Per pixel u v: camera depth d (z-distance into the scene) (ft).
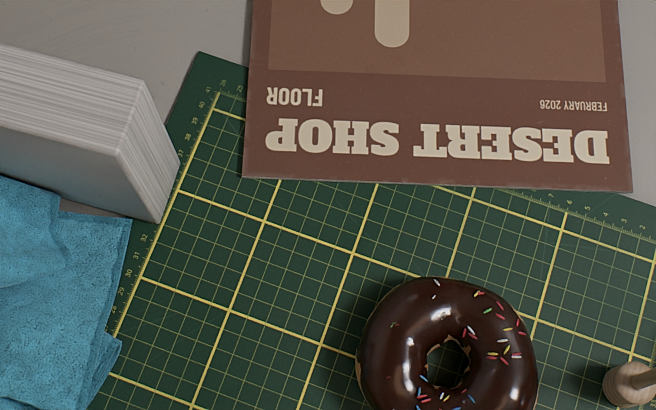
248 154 1.891
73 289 1.790
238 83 1.956
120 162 1.510
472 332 1.692
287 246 1.841
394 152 1.895
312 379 1.757
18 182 1.808
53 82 1.522
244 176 1.875
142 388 1.750
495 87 1.945
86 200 1.828
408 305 1.700
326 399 1.745
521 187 1.872
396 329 1.686
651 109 1.951
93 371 1.711
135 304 1.802
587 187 1.872
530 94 1.940
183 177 1.887
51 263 1.783
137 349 1.773
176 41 1.998
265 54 1.967
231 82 1.957
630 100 1.957
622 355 1.774
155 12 2.020
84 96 1.512
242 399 1.744
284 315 1.796
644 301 1.808
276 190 1.879
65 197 1.856
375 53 1.970
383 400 1.657
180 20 2.014
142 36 2.001
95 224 1.853
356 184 1.884
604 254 1.839
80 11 2.020
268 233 1.850
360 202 1.872
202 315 1.795
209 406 1.739
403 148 1.898
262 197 1.874
